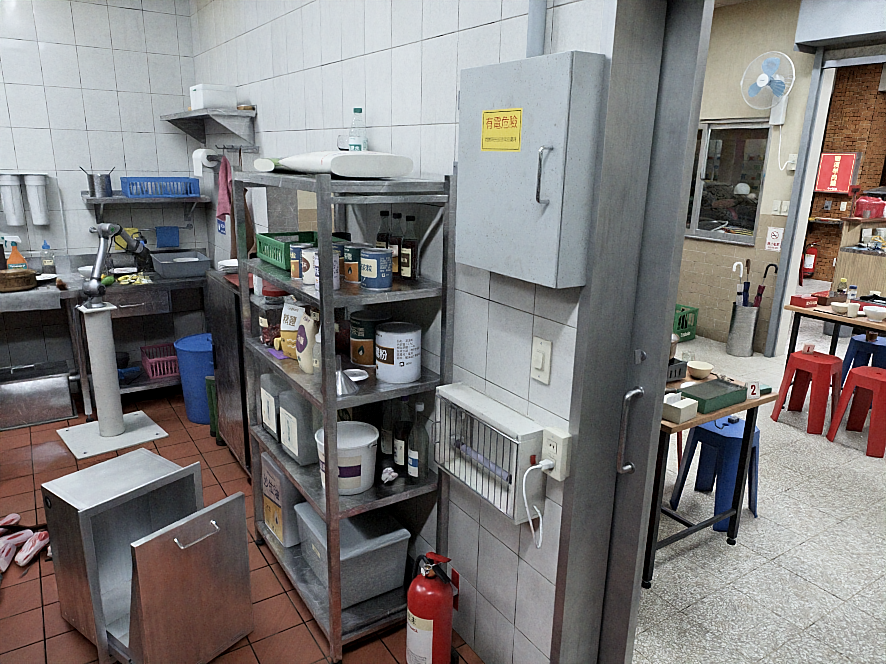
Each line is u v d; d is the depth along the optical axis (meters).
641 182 1.544
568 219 1.470
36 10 3.876
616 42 1.395
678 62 1.456
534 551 1.873
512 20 1.658
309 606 2.289
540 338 1.714
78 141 4.148
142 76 4.256
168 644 1.997
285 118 3.096
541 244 1.513
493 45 1.733
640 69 1.453
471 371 2.028
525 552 1.911
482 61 1.782
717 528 3.008
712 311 6.184
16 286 3.674
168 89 4.357
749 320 5.592
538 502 1.785
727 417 3.155
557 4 1.520
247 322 2.545
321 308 1.824
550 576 1.825
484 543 2.095
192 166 4.554
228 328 3.192
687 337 6.131
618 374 1.671
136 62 4.219
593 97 1.423
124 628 2.226
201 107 3.398
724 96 5.801
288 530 2.583
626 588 1.810
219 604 2.136
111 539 2.430
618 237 1.546
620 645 1.860
